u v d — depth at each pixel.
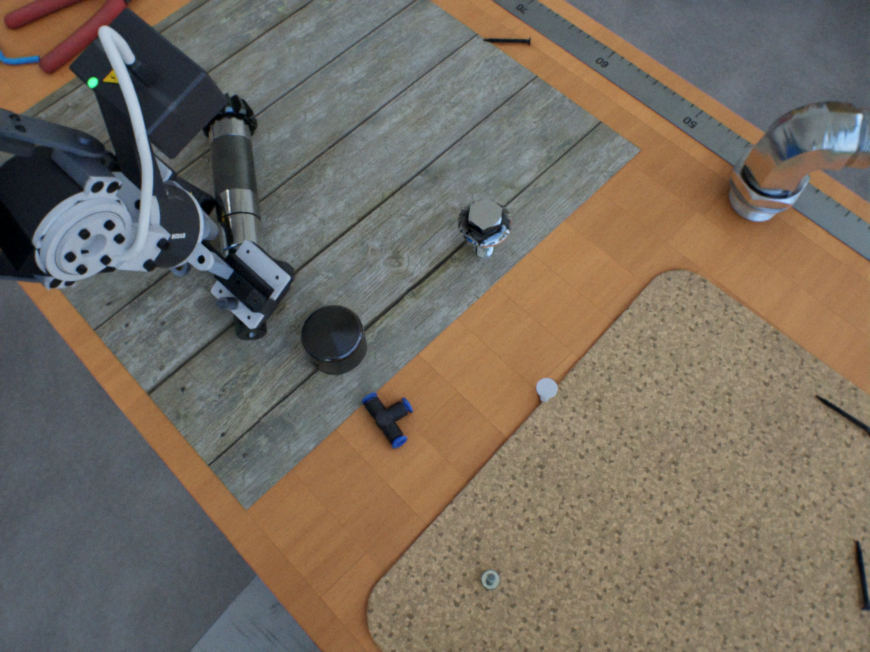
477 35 0.688
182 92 0.371
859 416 0.518
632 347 0.547
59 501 1.380
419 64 0.675
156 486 1.386
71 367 1.497
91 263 0.398
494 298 0.571
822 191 0.603
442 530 0.495
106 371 0.556
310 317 0.537
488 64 0.672
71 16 0.720
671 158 0.622
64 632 1.281
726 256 0.580
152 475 1.396
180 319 0.572
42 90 0.680
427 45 0.684
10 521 1.367
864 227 0.586
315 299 0.575
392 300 0.573
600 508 0.498
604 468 0.509
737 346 0.544
